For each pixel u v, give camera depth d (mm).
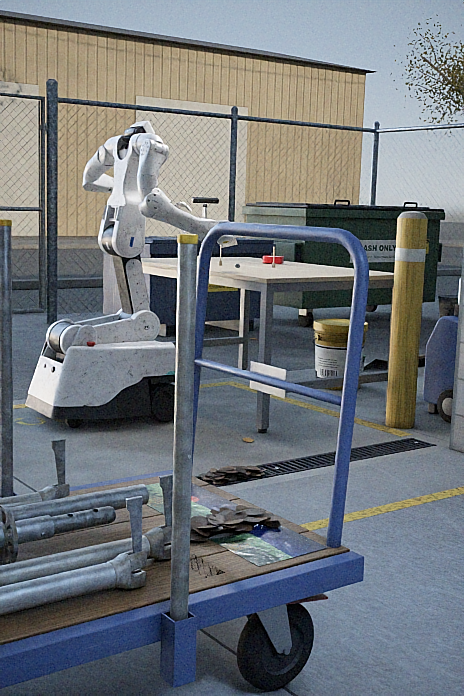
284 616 1940
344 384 1978
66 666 1573
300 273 4434
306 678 2038
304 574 1876
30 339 6779
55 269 7539
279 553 1966
